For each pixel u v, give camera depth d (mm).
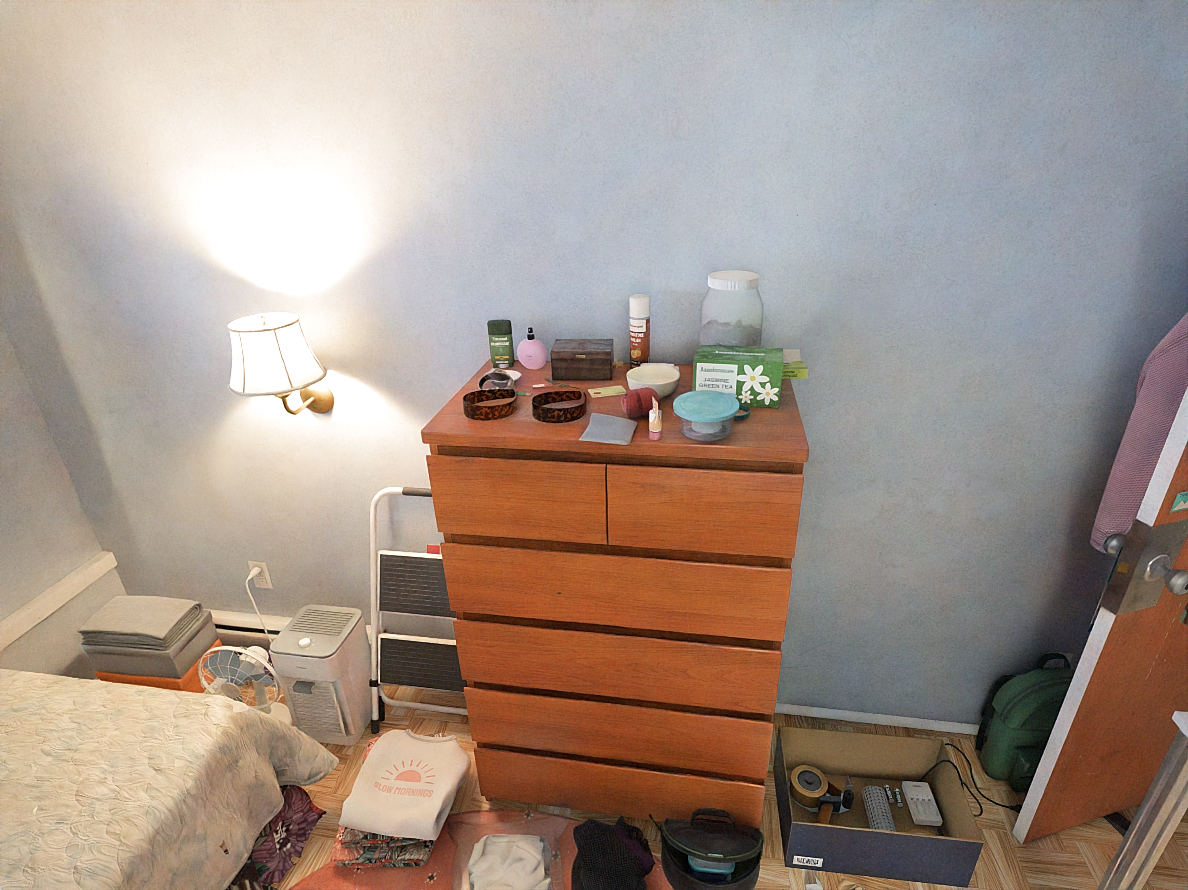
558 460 1391
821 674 2131
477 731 1781
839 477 1815
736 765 1670
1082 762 1668
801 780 1920
